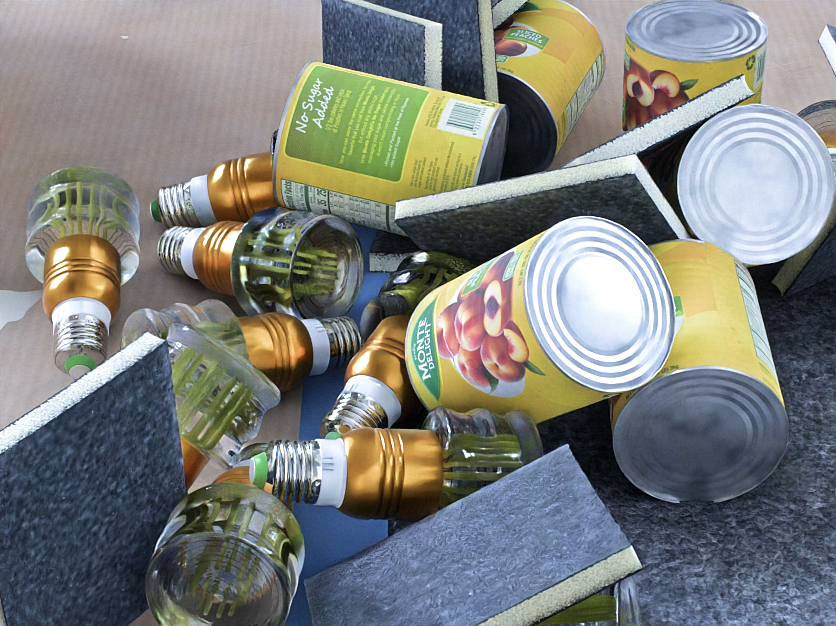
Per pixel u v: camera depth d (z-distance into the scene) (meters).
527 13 1.011
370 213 0.853
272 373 0.810
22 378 0.853
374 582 0.672
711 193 0.816
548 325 0.701
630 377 0.715
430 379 0.768
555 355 0.699
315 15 1.188
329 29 0.987
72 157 1.034
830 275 0.906
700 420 0.740
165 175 1.014
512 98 0.957
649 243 0.811
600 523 0.632
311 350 0.823
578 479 0.670
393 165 0.835
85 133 1.058
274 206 0.936
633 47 0.917
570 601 0.613
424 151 0.832
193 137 1.051
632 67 0.924
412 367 0.778
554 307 0.705
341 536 0.752
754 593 0.718
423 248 0.834
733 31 0.922
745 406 0.736
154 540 0.706
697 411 0.738
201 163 1.024
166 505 0.705
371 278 0.917
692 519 0.757
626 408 0.738
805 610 0.710
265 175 0.932
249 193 0.934
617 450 0.751
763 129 0.818
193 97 1.093
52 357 0.867
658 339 0.728
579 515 0.644
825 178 0.818
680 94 0.909
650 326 0.727
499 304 0.716
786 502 0.765
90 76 1.121
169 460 0.696
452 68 0.945
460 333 0.742
